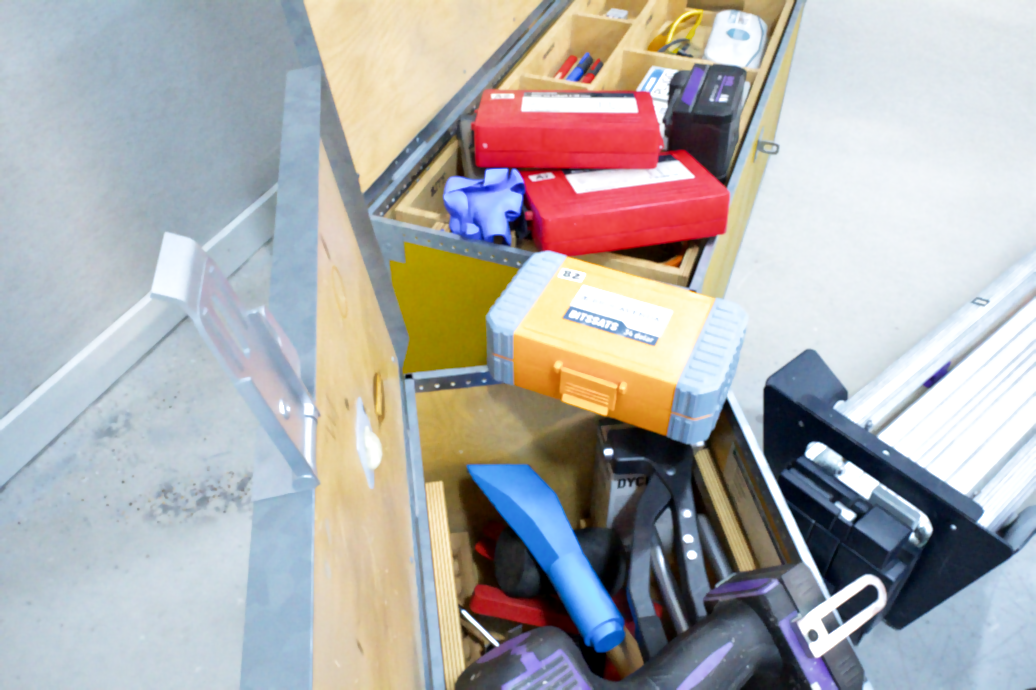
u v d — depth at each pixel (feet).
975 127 4.947
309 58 2.320
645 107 2.747
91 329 3.293
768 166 4.631
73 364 3.216
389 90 2.721
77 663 2.579
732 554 2.173
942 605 2.726
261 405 0.852
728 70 2.900
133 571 2.810
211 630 2.659
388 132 2.744
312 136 1.506
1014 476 2.680
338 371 1.459
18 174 2.814
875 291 3.865
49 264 3.028
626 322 2.159
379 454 1.529
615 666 2.102
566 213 2.423
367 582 1.324
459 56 3.120
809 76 5.408
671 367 2.043
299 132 1.523
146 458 3.155
